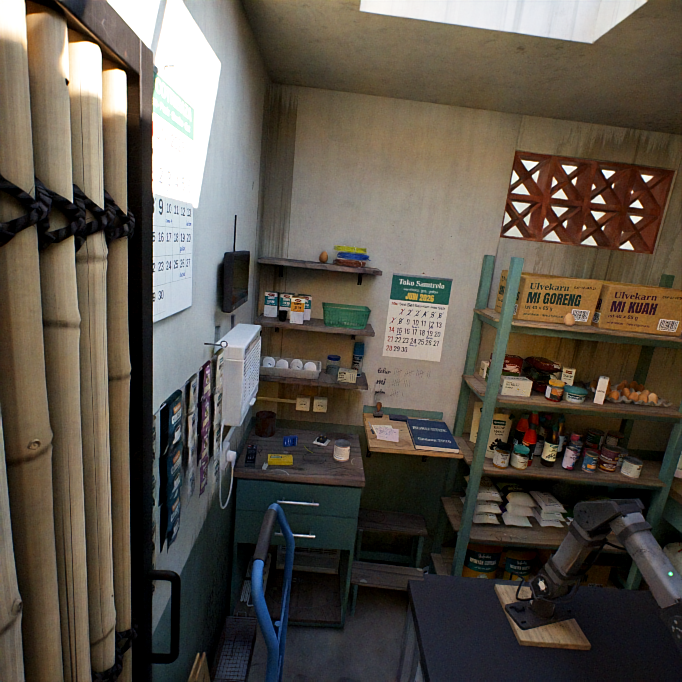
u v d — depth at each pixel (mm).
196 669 1466
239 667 1738
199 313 1140
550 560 1114
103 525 507
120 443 541
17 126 308
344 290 2132
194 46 916
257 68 1579
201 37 954
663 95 1595
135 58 462
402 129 1968
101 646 540
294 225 2051
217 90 1111
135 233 518
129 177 503
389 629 2137
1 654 346
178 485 884
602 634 1156
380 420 2200
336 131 1961
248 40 1397
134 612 645
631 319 1850
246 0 1255
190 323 1071
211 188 1141
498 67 1512
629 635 1162
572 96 1697
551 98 1740
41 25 334
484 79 1626
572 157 2032
